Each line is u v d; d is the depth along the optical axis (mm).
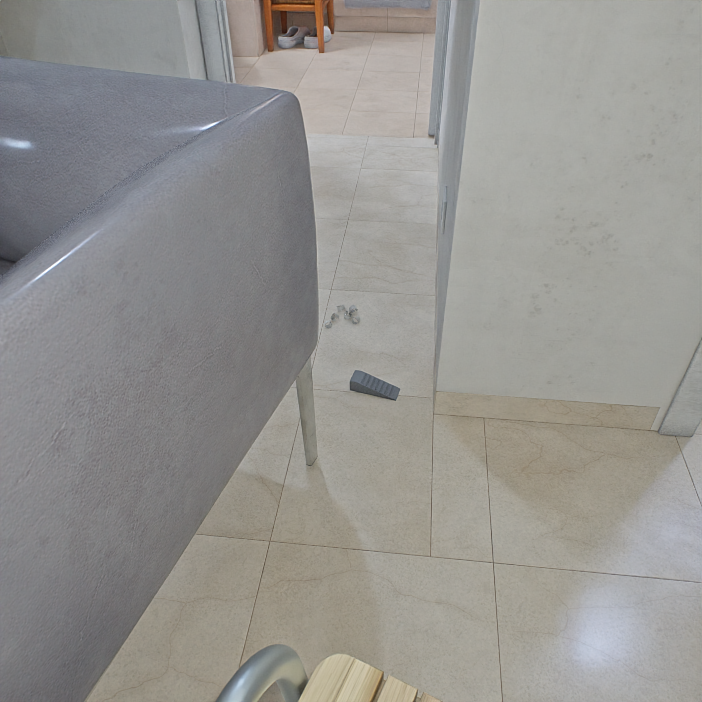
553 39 846
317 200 2119
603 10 817
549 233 1037
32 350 455
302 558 1086
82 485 540
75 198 819
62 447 506
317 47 3550
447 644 971
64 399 497
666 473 1223
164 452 656
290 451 1271
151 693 918
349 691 514
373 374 1448
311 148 2459
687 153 926
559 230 1031
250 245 735
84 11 2099
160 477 661
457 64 1336
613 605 1017
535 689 919
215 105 790
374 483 1208
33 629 526
